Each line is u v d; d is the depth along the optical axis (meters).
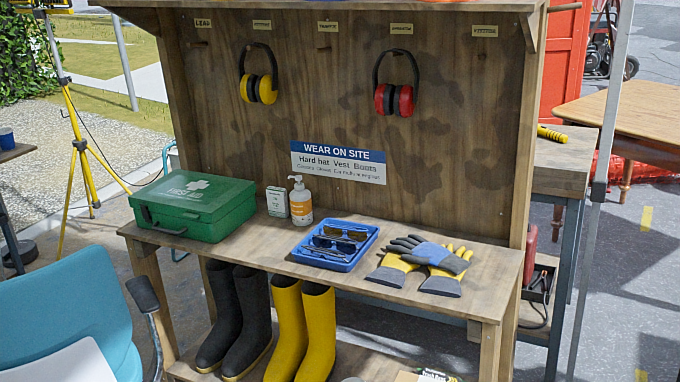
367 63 1.750
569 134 2.305
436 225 1.885
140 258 2.019
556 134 2.230
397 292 1.551
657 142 2.490
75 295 1.299
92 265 1.311
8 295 1.192
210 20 1.935
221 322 2.274
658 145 2.543
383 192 1.921
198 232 1.843
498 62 1.577
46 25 2.931
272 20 1.832
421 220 1.902
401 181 1.873
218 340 2.237
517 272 1.605
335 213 2.021
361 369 2.178
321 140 1.943
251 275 2.251
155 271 2.098
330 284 1.623
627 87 3.160
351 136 1.884
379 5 1.334
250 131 2.061
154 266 2.089
